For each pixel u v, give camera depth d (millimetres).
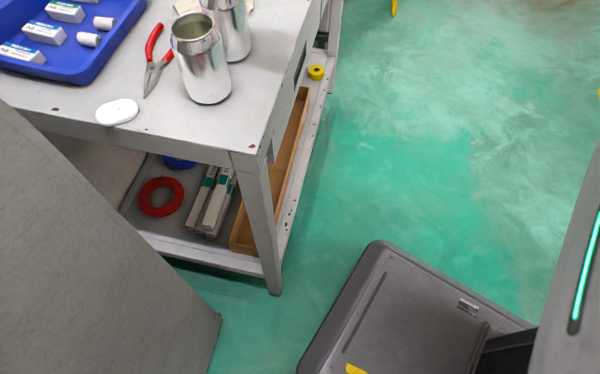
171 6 655
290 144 1263
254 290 1226
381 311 943
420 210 1386
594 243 197
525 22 1976
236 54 561
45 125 554
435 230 1344
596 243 195
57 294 383
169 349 725
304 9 653
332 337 919
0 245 311
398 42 1882
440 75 1761
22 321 351
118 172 1102
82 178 382
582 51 1848
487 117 1628
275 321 1176
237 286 1232
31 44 589
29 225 332
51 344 394
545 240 1328
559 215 1381
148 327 611
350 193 1421
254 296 1216
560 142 1560
